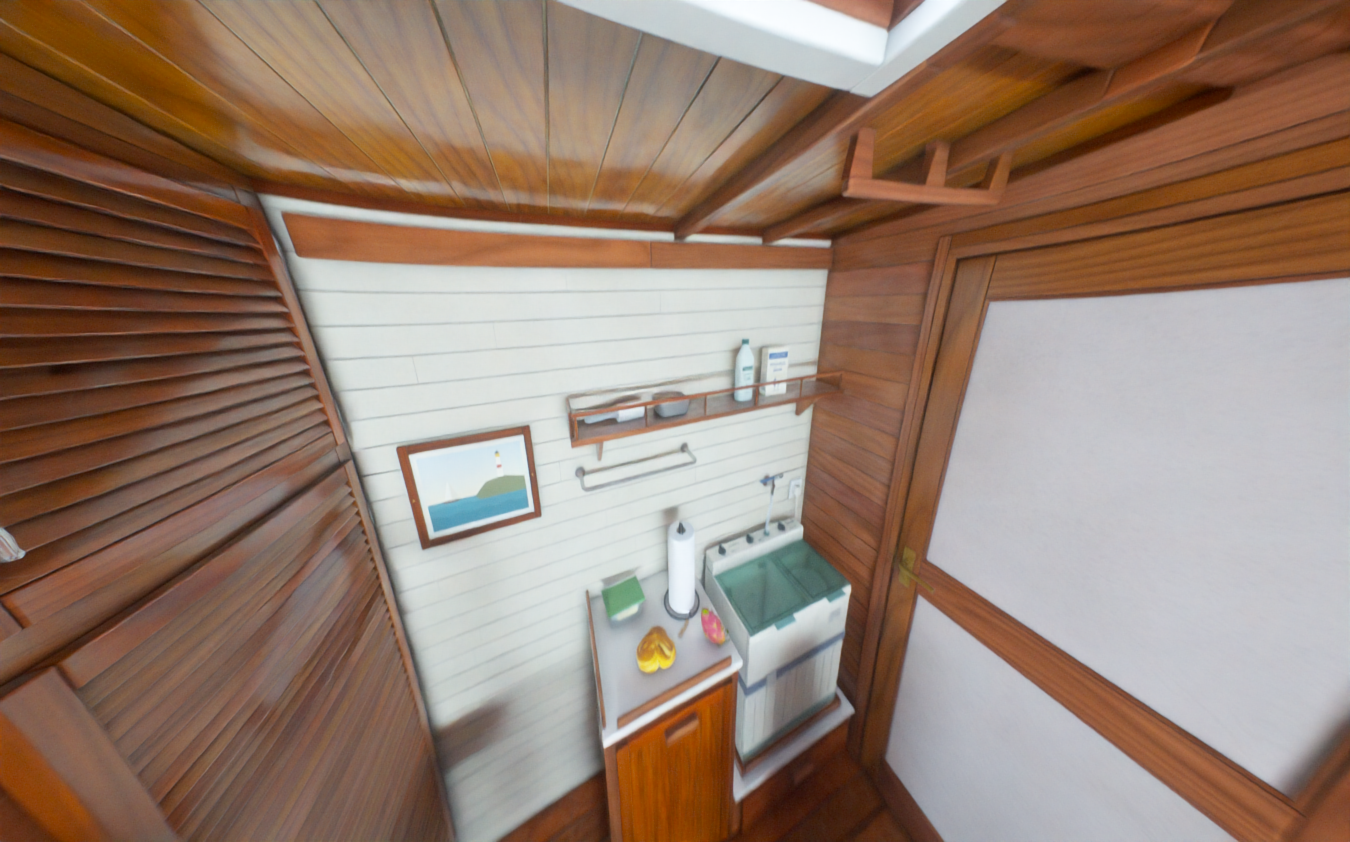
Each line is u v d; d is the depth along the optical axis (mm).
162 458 528
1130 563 826
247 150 643
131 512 499
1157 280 753
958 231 1022
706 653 1139
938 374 1107
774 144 631
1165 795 853
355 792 814
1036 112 599
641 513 1368
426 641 1124
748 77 455
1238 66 612
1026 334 920
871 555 1421
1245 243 689
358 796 825
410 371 927
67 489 456
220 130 591
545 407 1102
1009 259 930
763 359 1350
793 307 1446
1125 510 821
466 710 1247
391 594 993
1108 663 879
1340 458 661
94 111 554
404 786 1001
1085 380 844
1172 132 733
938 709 1254
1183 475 759
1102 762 919
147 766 501
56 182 497
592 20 360
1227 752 781
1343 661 687
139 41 443
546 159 645
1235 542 731
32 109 506
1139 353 782
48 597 434
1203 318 726
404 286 879
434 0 342
